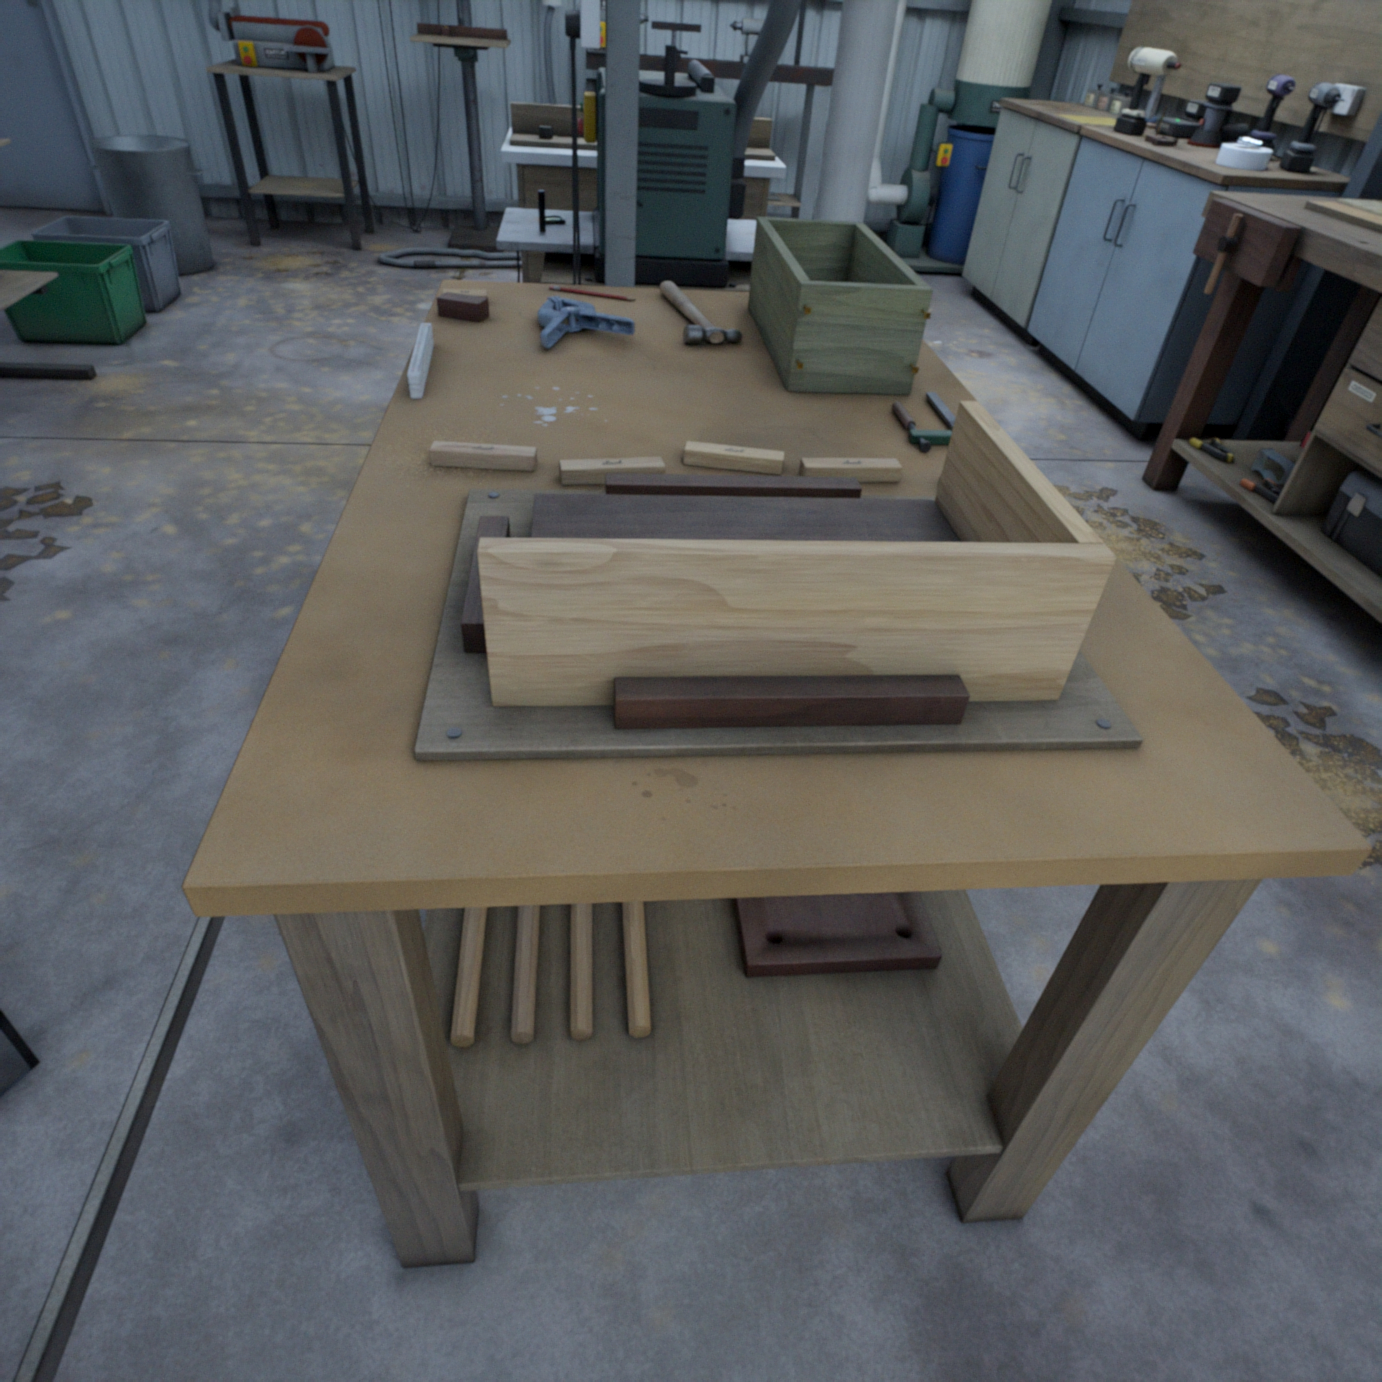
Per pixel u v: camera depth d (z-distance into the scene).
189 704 1.952
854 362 1.394
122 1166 1.229
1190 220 3.067
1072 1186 1.284
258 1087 1.317
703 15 4.839
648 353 1.512
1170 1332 1.150
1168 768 0.778
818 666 0.770
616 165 1.736
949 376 1.521
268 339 3.716
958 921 1.362
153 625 2.162
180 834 1.673
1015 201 4.315
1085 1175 1.297
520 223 2.169
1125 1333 1.146
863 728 0.774
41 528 2.468
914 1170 1.286
